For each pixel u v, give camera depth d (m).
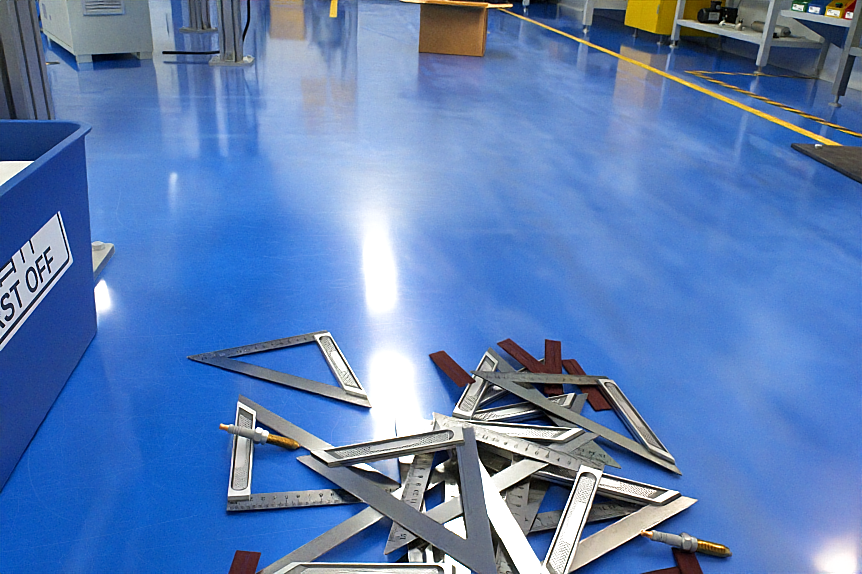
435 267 1.051
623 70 3.045
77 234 0.738
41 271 0.634
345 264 1.044
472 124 1.927
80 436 0.657
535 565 0.518
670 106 2.335
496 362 0.785
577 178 1.510
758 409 0.755
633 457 0.672
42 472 0.610
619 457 0.671
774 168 1.681
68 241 0.712
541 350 0.847
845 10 2.645
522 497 0.585
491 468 0.625
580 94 2.442
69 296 0.725
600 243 1.173
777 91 2.779
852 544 0.579
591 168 1.587
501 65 2.974
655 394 0.772
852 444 0.705
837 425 0.734
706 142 1.887
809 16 2.817
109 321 0.856
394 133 1.789
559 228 1.227
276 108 1.992
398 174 1.469
